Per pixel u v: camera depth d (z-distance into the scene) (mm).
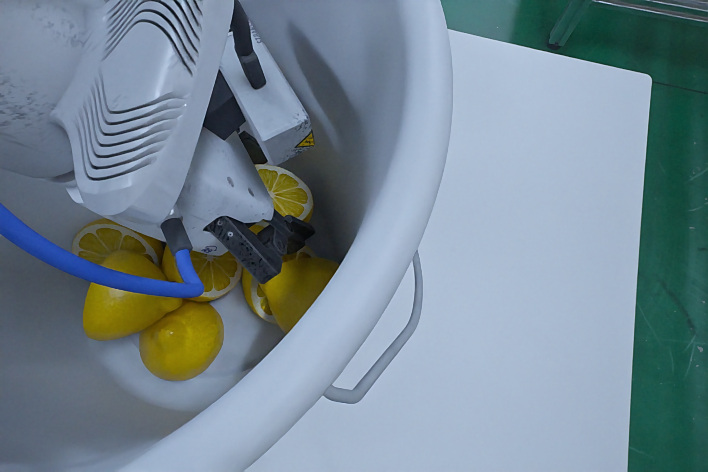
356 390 115
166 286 153
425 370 363
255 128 190
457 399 355
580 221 416
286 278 302
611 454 343
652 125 1352
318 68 247
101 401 297
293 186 334
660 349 1100
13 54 125
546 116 461
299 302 292
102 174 126
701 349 1102
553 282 393
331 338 100
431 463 338
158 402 342
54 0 133
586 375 364
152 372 338
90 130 133
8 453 182
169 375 333
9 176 295
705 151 1319
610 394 359
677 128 1348
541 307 385
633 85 478
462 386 359
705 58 1452
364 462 337
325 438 343
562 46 1466
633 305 387
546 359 368
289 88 197
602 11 1526
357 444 342
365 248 109
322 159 321
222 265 358
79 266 127
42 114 138
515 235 410
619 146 448
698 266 1183
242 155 246
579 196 426
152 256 345
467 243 406
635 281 395
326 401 353
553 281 394
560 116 461
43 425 226
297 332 102
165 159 132
